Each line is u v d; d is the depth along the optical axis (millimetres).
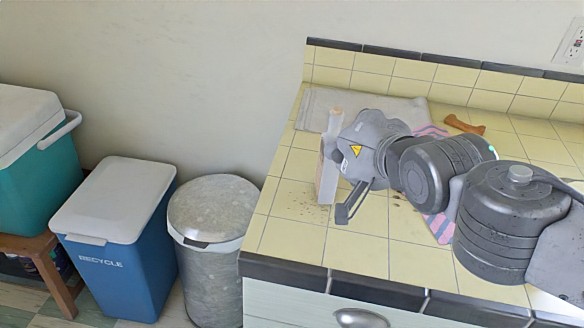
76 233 1116
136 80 1234
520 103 1029
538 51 954
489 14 924
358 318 672
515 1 897
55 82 1301
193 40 1111
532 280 294
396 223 705
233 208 1172
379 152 450
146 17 1095
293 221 691
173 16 1078
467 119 1011
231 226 1130
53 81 1300
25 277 1466
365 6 966
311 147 868
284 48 1074
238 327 1453
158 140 1374
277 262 616
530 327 583
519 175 284
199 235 1107
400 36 994
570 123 1032
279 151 848
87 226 1119
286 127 923
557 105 1013
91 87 1285
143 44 1149
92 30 1153
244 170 1384
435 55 993
